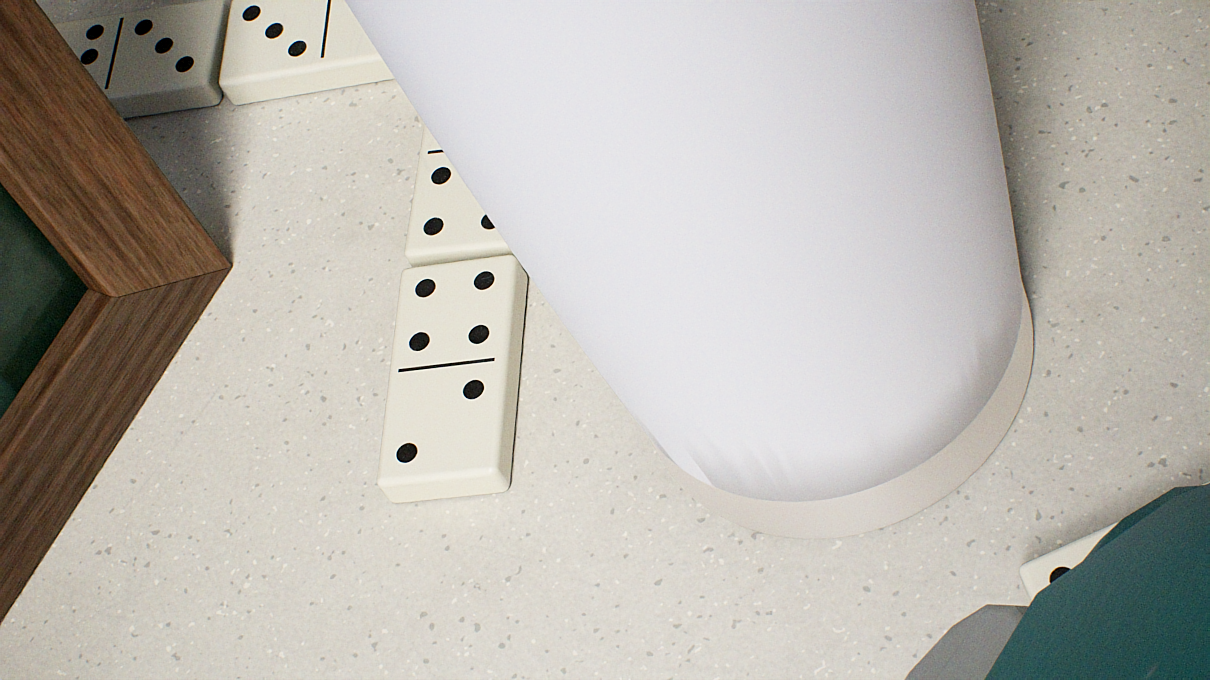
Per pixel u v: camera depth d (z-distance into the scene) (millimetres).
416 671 448
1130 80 469
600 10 309
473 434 461
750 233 352
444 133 353
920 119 356
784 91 331
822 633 428
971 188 381
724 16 315
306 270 506
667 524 449
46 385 477
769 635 431
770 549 440
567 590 448
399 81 351
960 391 412
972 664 62
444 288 481
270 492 479
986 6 488
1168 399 431
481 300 477
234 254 514
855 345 383
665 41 316
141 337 493
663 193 342
